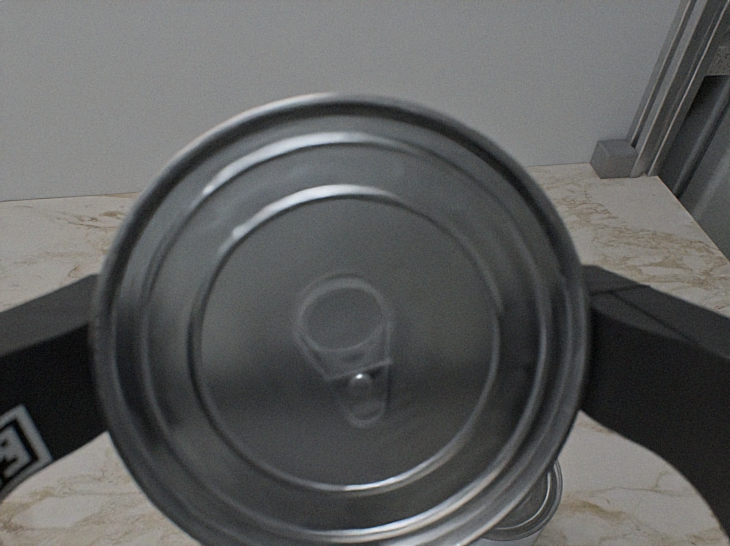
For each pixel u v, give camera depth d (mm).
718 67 706
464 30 592
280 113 85
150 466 93
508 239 94
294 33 568
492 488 99
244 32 560
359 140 89
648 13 610
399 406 96
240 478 95
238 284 90
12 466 86
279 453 95
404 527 98
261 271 90
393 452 97
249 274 90
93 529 404
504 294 95
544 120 689
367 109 89
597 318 94
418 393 96
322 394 94
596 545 406
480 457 98
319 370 93
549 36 611
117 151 633
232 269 90
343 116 88
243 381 92
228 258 89
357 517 98
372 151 90
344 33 576
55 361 86
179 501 94
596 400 99
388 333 93
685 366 85
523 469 100
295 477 96
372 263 92
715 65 703
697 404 85
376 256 92
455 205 92
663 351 87
